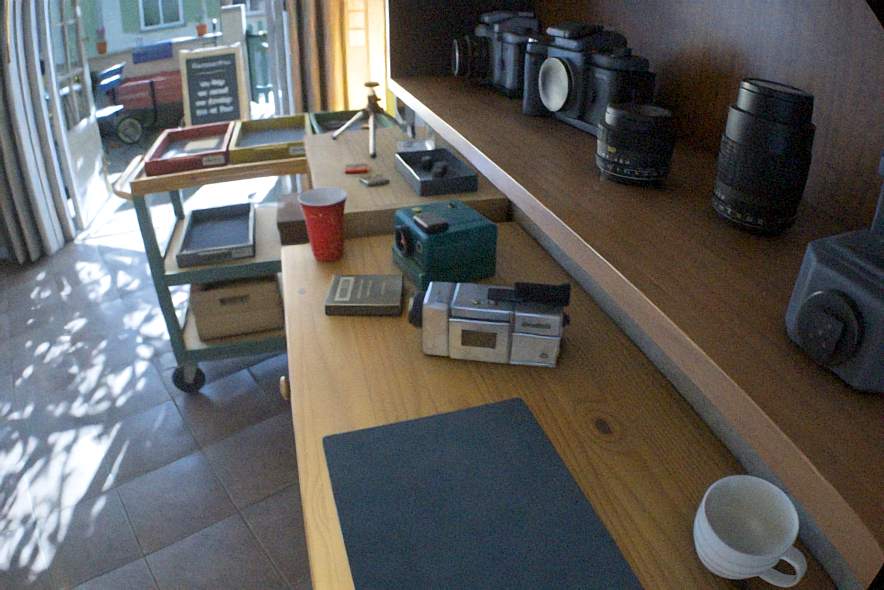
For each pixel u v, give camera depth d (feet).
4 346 6.978
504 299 2.184
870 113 1.038
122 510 4.746
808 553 1.377
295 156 5.356
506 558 1.475
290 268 2.976
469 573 1.436
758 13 1.325
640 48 1.934
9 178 8.292
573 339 2.402
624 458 1.800
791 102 0.940
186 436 5.677
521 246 3.189
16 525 4.358
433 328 2.229
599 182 1.364
